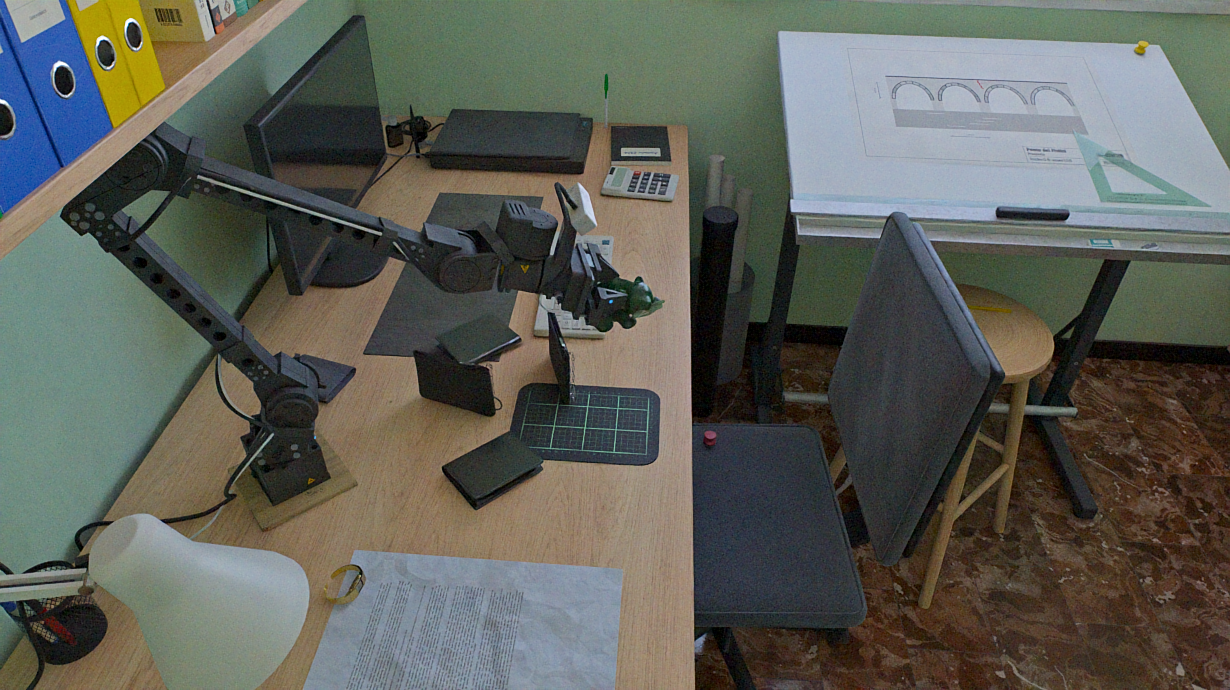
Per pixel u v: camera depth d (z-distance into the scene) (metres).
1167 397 2.501
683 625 1.061
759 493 1.586
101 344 1.225
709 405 2.405
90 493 1.216
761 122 2.268
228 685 0.691
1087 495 2.125
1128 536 2.089
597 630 1.055
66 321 1.148
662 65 2.193
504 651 1.031
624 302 1.161
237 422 1.350
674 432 1.336
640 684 0.998
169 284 0.995
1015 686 1.773
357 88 1.664
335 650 1.031
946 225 1.648
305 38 1.873
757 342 2.707
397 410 1.374
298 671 1.009
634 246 1.777
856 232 1.661
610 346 1.509
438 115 2.332
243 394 1.404
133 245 0.954
